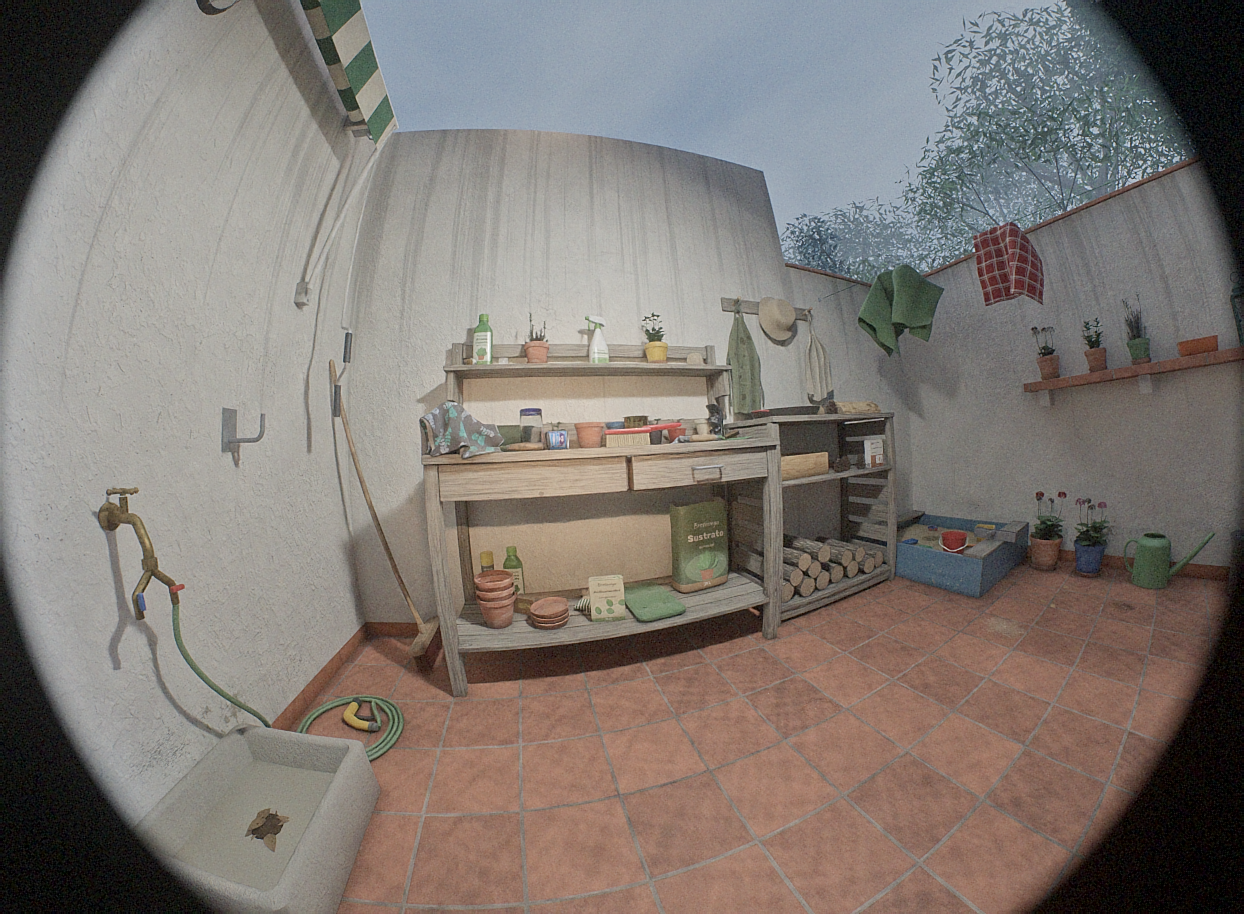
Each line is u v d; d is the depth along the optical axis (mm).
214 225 525
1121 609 570
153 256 363
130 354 342
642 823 526
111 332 290
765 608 1326
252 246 691
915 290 1461
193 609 449
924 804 390
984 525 1558
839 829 414
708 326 1876
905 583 1521
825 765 604
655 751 762
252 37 391
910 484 2237
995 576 1194
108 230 237
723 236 1962
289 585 849
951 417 1930
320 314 1134
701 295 1883
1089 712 340
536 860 424
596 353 1572
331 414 1251
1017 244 923
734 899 317
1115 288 802
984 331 1638
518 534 1552
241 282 672
